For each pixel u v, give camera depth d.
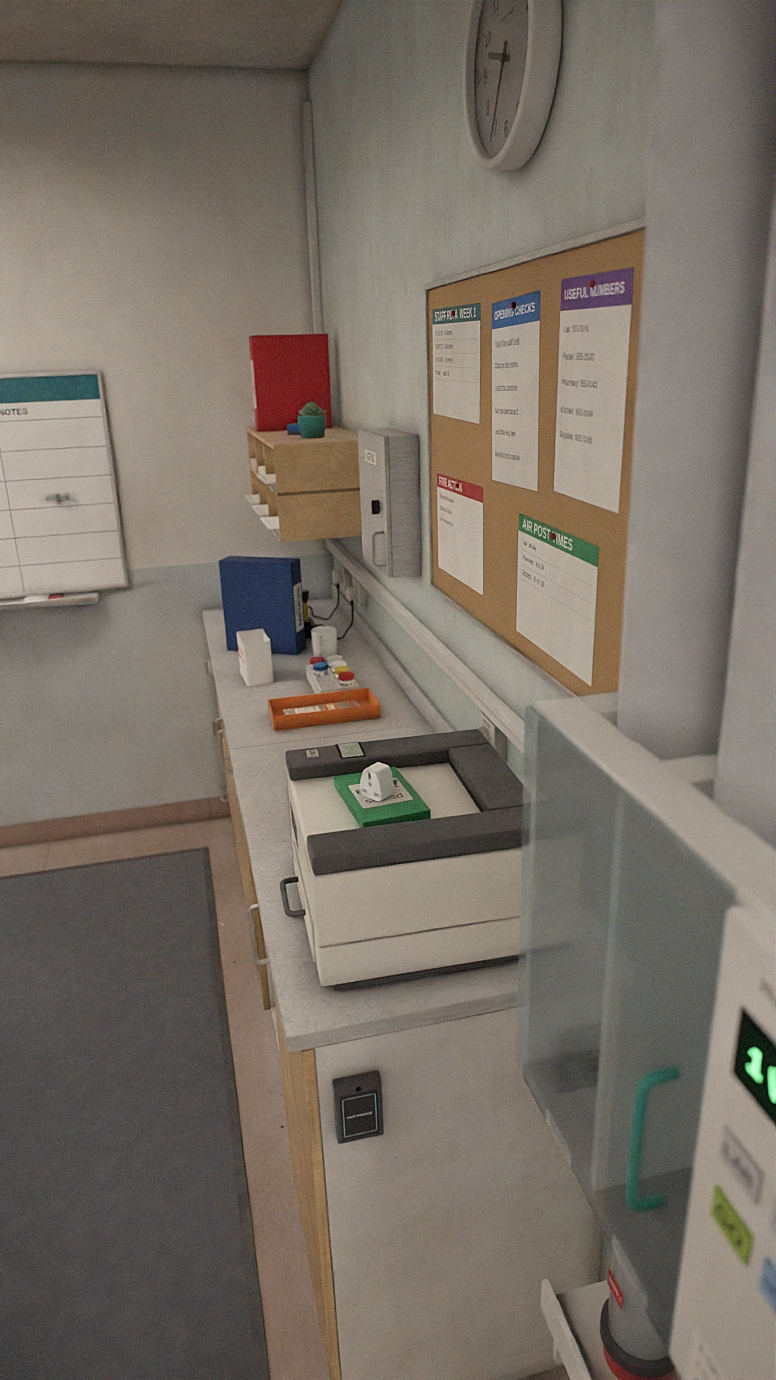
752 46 0.616
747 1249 0.618
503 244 1.482
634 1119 0.706
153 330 3.040
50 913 3.081
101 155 2.832
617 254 1.102
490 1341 1.562
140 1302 1.773
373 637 2.821
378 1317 1.468
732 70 0.625
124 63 2.752
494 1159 1.409
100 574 3.252
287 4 2.344
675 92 0.656
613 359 1.141
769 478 0.603
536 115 1.259
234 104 2.874
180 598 3.368
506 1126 1.391
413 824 1.305
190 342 3.081
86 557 3.220
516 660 1.646
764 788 0.659
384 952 1.301
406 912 1.286
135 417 3.118
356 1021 1.253
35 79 2.721
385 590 2.595
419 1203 1.401
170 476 3.213
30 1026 2.547
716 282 0.673
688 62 0.641
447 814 1.393
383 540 2.206
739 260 0.664
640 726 0.828
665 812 0.708
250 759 2.099
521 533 1.514
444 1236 1.441
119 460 3.152
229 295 3.062
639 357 0.755
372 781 1.397
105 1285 1.809
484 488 1.668
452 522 1.881
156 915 3.053
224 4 2.327
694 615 0.763
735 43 0.619
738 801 0.683
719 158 0.646
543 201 1.316
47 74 2.724
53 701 3.378
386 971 1.313
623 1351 1.146
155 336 3.048
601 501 1.219
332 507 2.530
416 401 2.093
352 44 2.291
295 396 2.914
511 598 1.596
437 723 2.189
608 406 1.169
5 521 3.112
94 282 2.948
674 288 0.694
